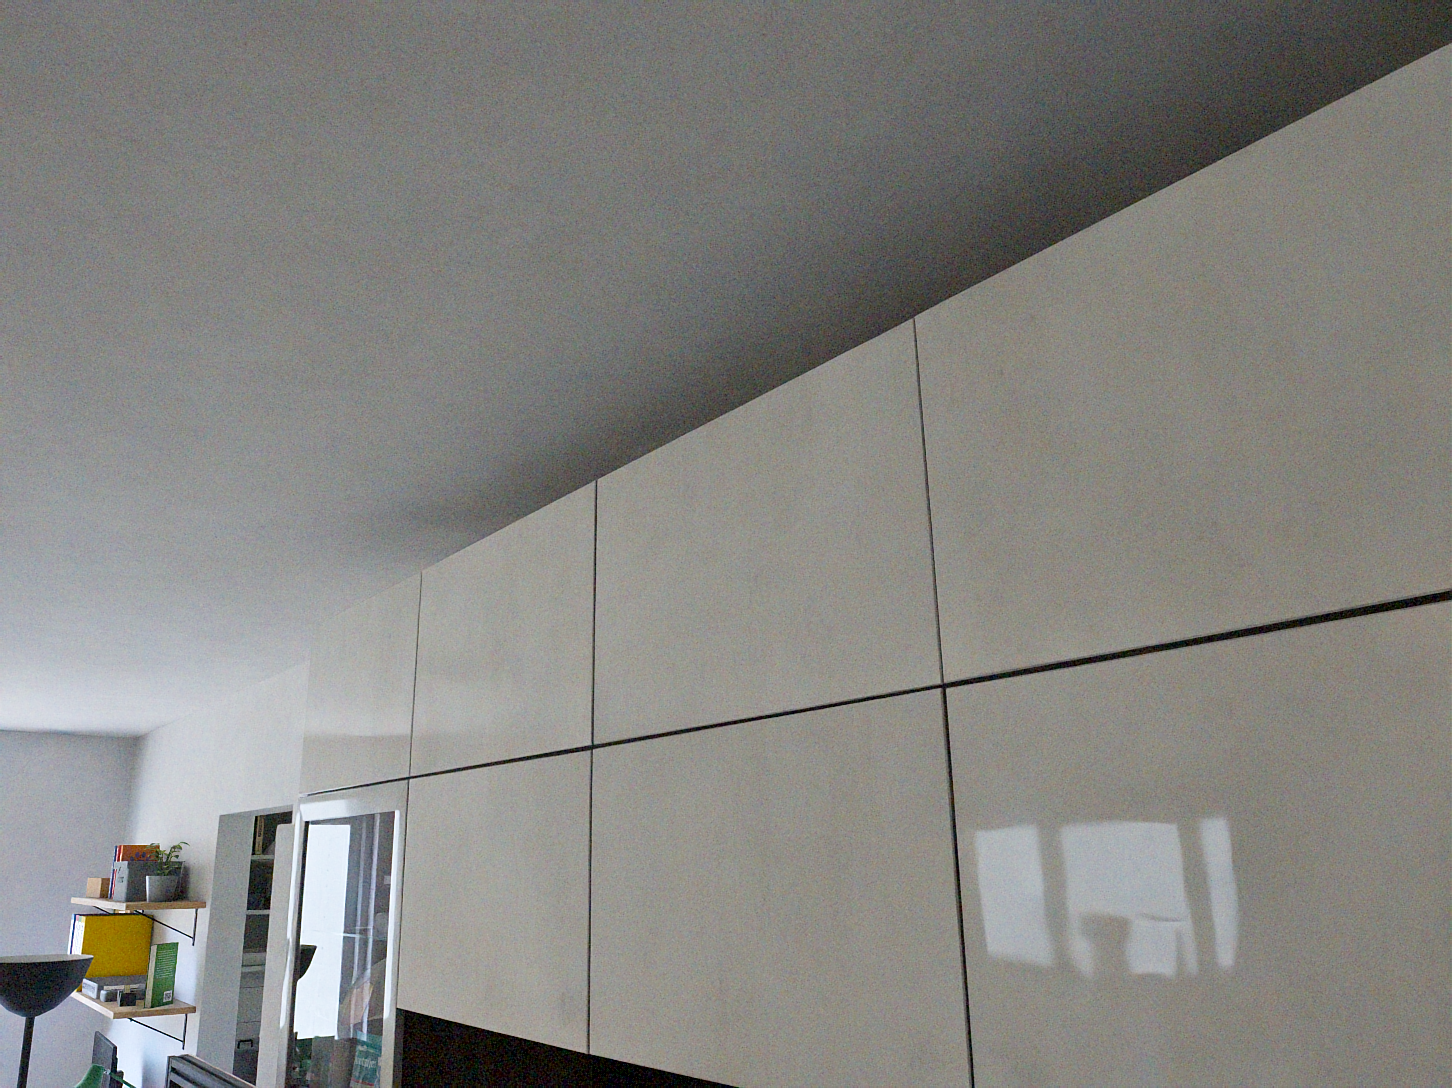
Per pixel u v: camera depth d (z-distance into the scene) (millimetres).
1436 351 698
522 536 1683
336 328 1440
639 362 1559
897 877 982
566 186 1149
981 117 1052
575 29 930
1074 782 857
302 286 1333
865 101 1027
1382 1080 651
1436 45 957
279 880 3088
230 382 1591
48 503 2093
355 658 2175
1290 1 907
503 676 1655
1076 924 834
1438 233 708
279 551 2443
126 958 4754
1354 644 709
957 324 1039
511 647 1650
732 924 1148
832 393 1167
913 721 999
